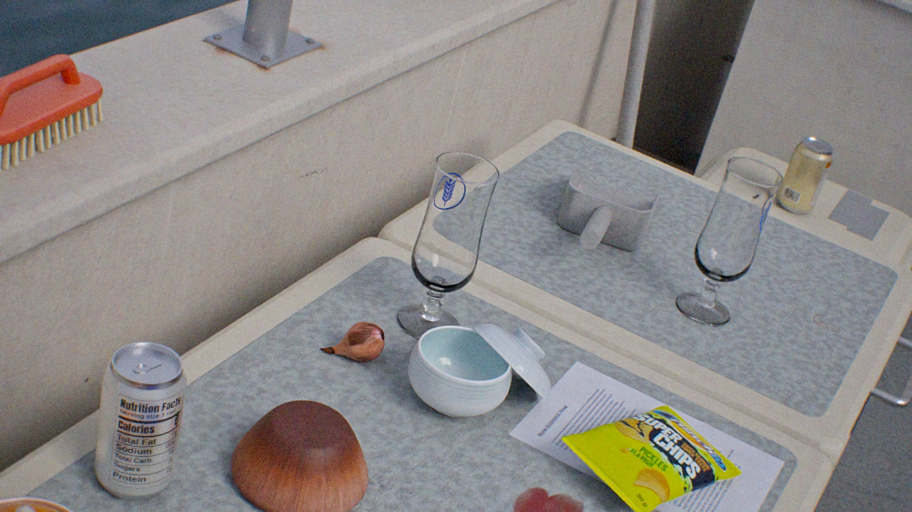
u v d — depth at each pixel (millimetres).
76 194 1149
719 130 2562
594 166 1827
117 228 1273
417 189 1914
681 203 1788
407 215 1587
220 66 1444
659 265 1620
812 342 1541
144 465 1039
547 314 1477
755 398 1411
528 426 1275
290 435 1085
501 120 2103
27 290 1186
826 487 2378
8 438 1258
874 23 2346
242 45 1492
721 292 1596
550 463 1233
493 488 1183
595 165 1831
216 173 1394
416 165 1872
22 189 1132
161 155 1243
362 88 1546
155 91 1355
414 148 1839
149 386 1005
